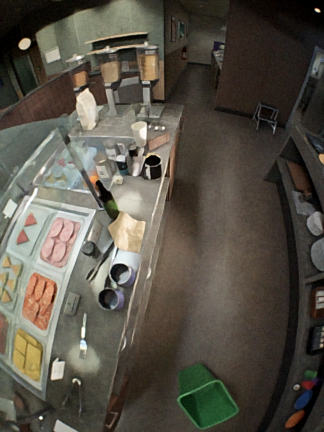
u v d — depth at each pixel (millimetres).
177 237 1666
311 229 1129
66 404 279
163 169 889
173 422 669
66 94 2256
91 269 582
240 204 1863
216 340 1143
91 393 339
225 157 2286
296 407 337
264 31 1376
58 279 599
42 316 513
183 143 2444
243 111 2949
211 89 3891
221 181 2044
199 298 1354
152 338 1172
